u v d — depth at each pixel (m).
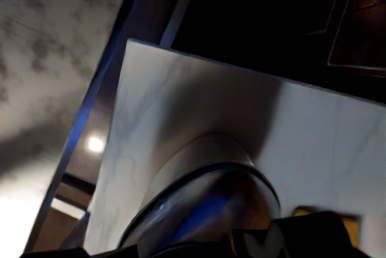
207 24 1.211
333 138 0.343
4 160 0.390
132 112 0.345
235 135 0.345
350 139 0.342
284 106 0.338
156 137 0.349
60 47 0.363
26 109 0.378
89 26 0.358
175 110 0.343
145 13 1.212
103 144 1.312
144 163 0.355
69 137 0.384
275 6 0.698
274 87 0.335
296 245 0.101
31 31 0.361
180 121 0.345
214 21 1.208
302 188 0.354
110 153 0.354
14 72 0.370
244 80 0.334
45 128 0.381
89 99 0.401
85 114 0.415
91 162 1.328
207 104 0.340
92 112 1.289
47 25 0.359
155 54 0.332
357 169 0.348
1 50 0.366
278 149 0.347
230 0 1.193
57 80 0.370
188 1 1.067
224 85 0.336
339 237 0.101
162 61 0.334
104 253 0.146
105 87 1.268
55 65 0.367
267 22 0.742
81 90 0.371
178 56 0.332
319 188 0.353
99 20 0.356
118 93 0.342
